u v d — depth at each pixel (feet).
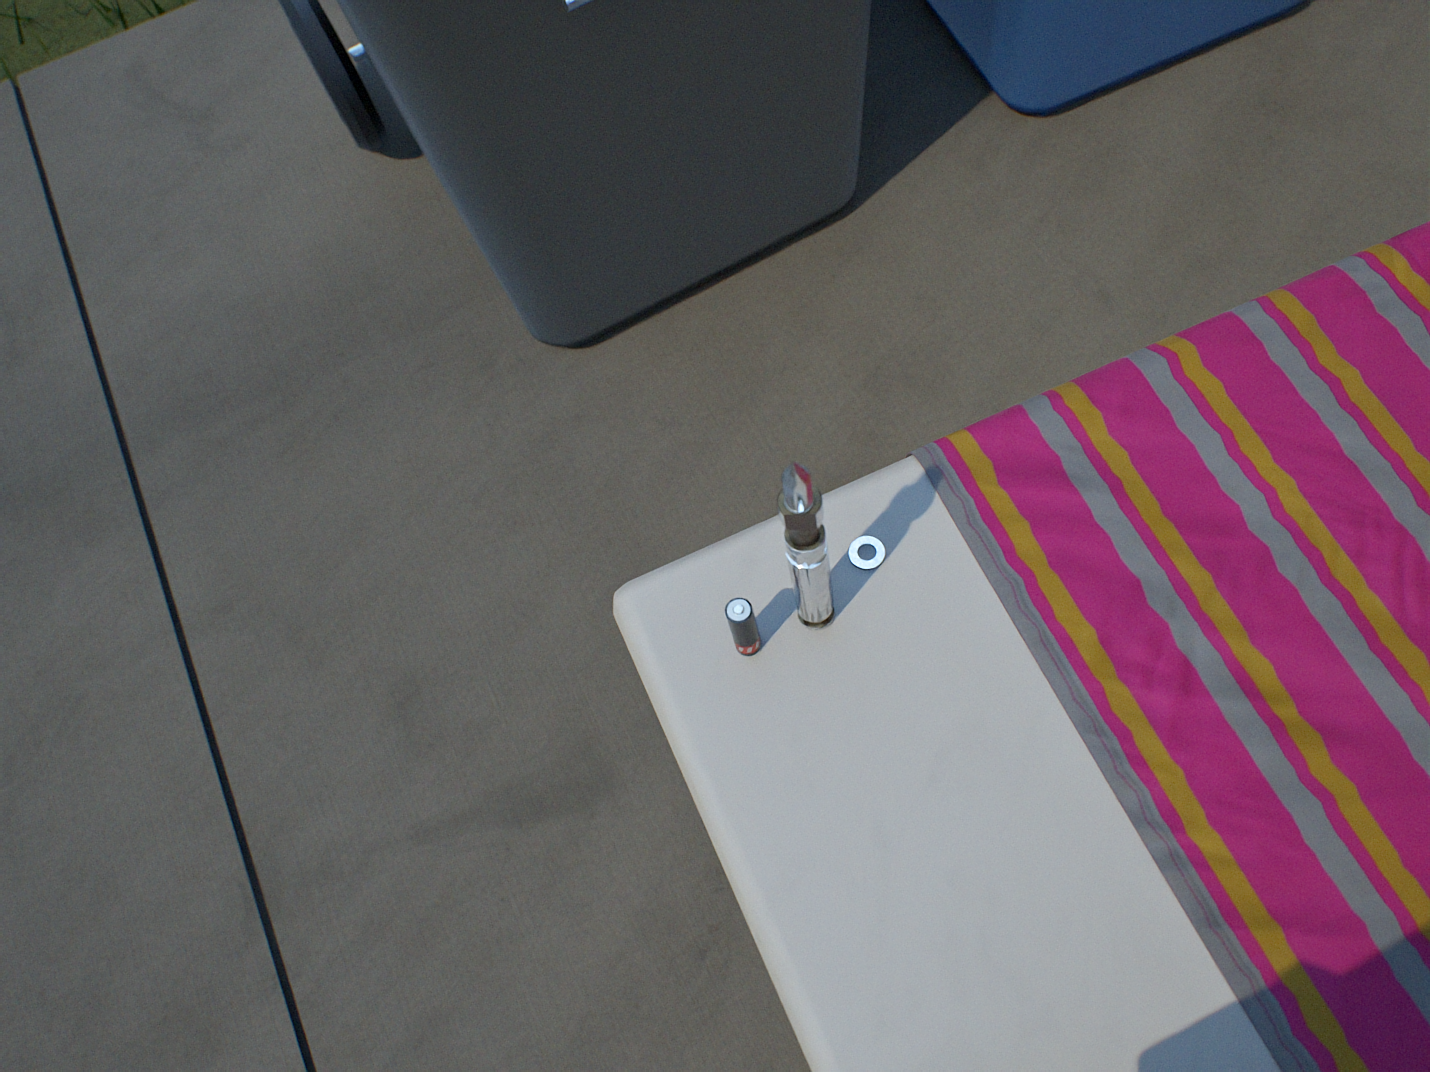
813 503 1.846
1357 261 2.443
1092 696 2.129
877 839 2.068
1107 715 2.112
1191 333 2.412
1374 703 2.074
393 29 3.705
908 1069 1.917
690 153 4.754
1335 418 2.300
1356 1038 1.868
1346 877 1.964
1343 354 2.354
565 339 5.363
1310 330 2.382
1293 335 2.381
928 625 2.217
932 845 2.055
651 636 2.263
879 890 2.033
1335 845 1.986
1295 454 2.278
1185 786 2.049
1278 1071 1.863
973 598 2.229
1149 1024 1.908
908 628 2.218
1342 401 2.313
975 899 2.012
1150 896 1.986
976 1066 1.909
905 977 1.973
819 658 2.212
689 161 4.789
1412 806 1.999
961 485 2.321
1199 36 5.679
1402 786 2.013
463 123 4.092
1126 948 1.957
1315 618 2.145
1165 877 1.993
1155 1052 1.891
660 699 2.223
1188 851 2.006
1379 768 2.029
